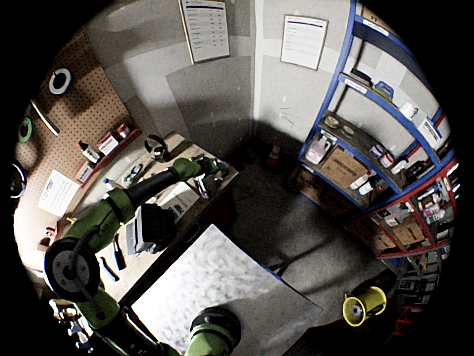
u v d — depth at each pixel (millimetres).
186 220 473
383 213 616
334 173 856
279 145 1325
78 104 198
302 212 1331
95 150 397
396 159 498
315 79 671
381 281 688
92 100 251
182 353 184
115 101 356
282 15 326
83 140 311
